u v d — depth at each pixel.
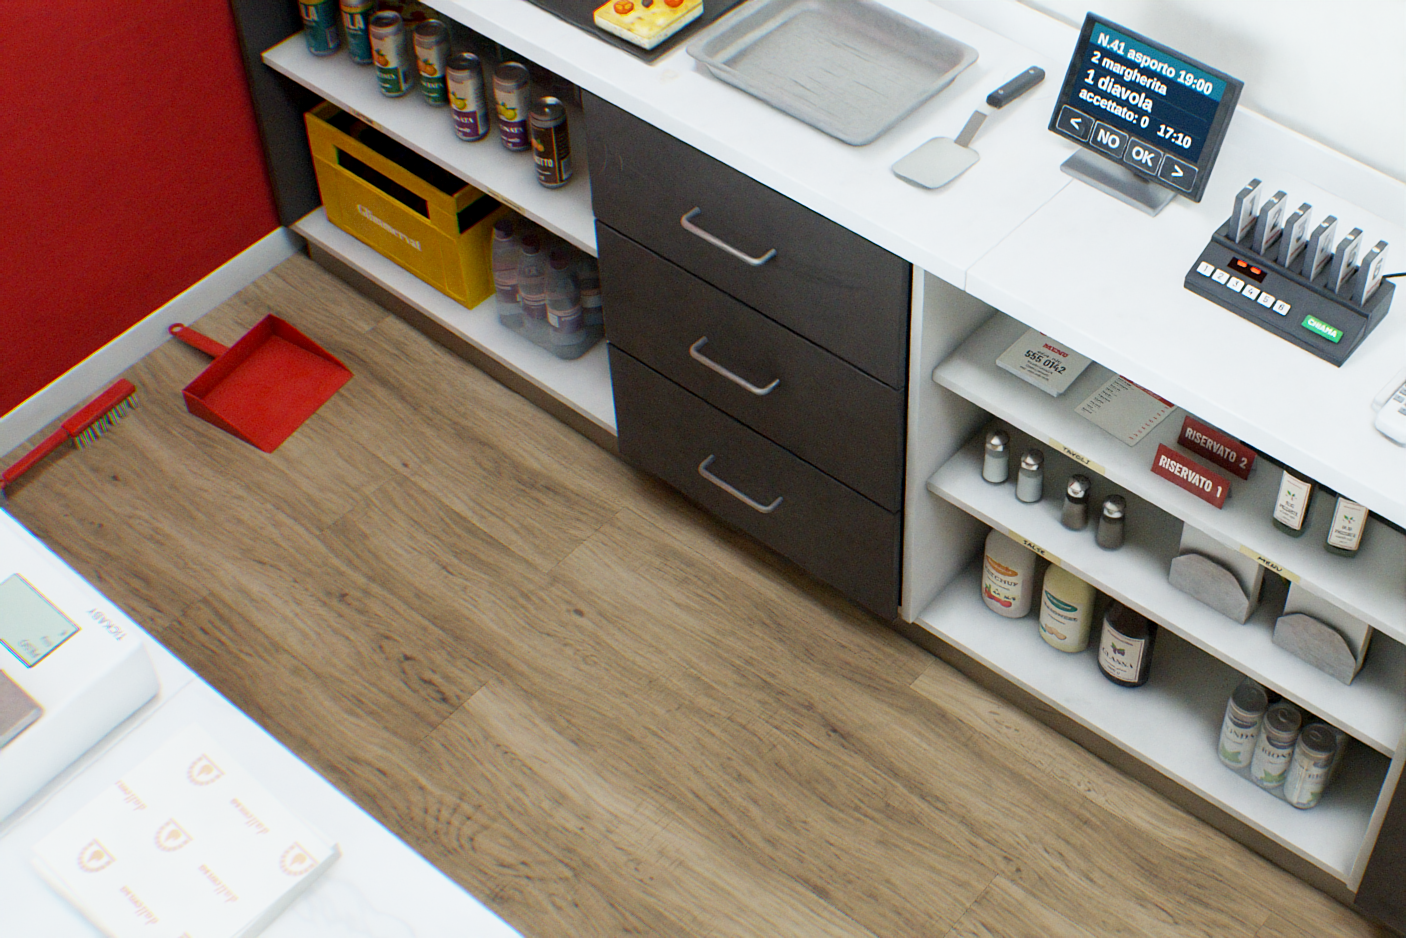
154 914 1.669
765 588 3.216
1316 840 2.848
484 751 2.937
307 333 3.509
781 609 3.190
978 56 2.693
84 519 3.152
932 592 3.065
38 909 1.681
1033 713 3.089
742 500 3.005
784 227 2.610
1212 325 2.420
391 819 2.835
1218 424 2.345
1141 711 2.978
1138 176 2.588
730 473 3.056
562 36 2.705
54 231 3.121
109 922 1.657
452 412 3.411
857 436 2.796
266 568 3.128
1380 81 2.511
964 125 2.646
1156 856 2.941
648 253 2.833
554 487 3.317
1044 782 3.013
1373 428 2.325
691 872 2.836
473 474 3.318
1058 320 2.400
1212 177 2.622
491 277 3.429
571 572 3.195
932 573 3.029
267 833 1.743
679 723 3.015
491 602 3.134
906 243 2.478
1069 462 2.900
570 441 3.393
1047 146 2.632
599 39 2.707
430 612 3.106
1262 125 2.623
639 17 2.705
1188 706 2.993
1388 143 2.562
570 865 2.819
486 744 2.946
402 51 3.155
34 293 3.142
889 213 2.505
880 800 2.959
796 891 2.834
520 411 3.430
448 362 3.494
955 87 2.704
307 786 1.812
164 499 3.203
